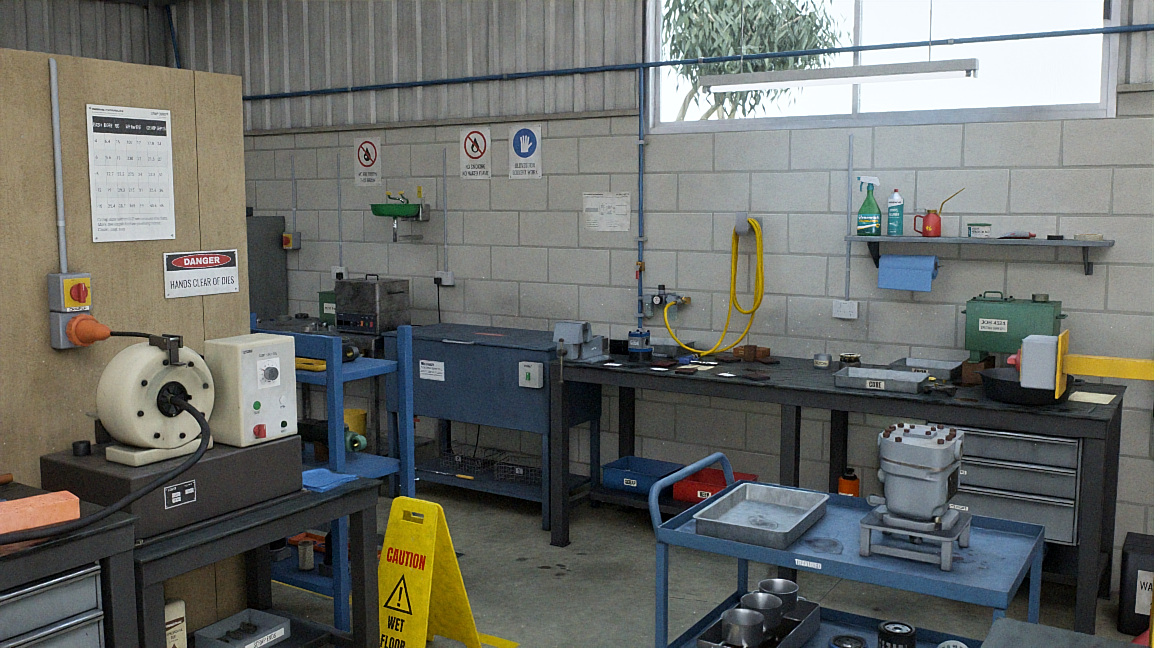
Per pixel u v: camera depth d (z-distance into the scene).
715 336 5.211
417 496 5.780
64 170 3.043
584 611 4.161
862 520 2.489
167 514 2.786
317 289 6.722
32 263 2.977
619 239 5.458
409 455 3.845
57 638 2.364
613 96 5.389
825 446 4.951
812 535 2.632
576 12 5.444
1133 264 4.165
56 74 2.989
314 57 6.543
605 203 5.477
